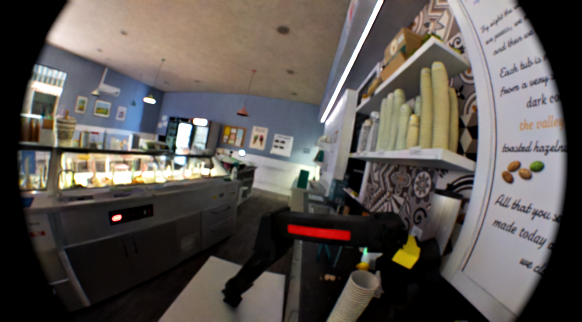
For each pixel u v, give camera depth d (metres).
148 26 1.396
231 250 1.883
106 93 2.645
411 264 0.176
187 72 3.565
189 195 1.338
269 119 5.241
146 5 0.929
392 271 0.196
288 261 1.934
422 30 0.612
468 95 0.366
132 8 0.848
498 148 0.228
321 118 4.607
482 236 0.233
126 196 0.724
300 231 0.290
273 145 5.238
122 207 0.679
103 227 0.510
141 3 0.847
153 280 0.884
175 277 1.069
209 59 2.870
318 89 3.839
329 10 1.321
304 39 2.000
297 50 2.333
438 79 0.377
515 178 0.151
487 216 0.237
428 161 0.452
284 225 0.306
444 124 0.374
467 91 0.369
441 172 0.532
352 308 0.215
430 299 0.321
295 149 5.203
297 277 0.907
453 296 0.231
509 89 0.152
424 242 0.198
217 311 0.346
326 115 4.166
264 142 5.266
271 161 5.267
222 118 5.370
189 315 0.285
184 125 5.063
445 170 0.507
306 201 1.887
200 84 4.559
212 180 1.835
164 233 1.042
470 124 0.370
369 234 0.232
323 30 1.713
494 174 0.239
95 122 2.540
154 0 0.906
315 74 3.084
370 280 0.252
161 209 1.030
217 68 3.333
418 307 0.351
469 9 0.190
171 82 4.360
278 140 5.209
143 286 0.750
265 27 1.817
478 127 0.327
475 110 0.337
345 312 0.219
